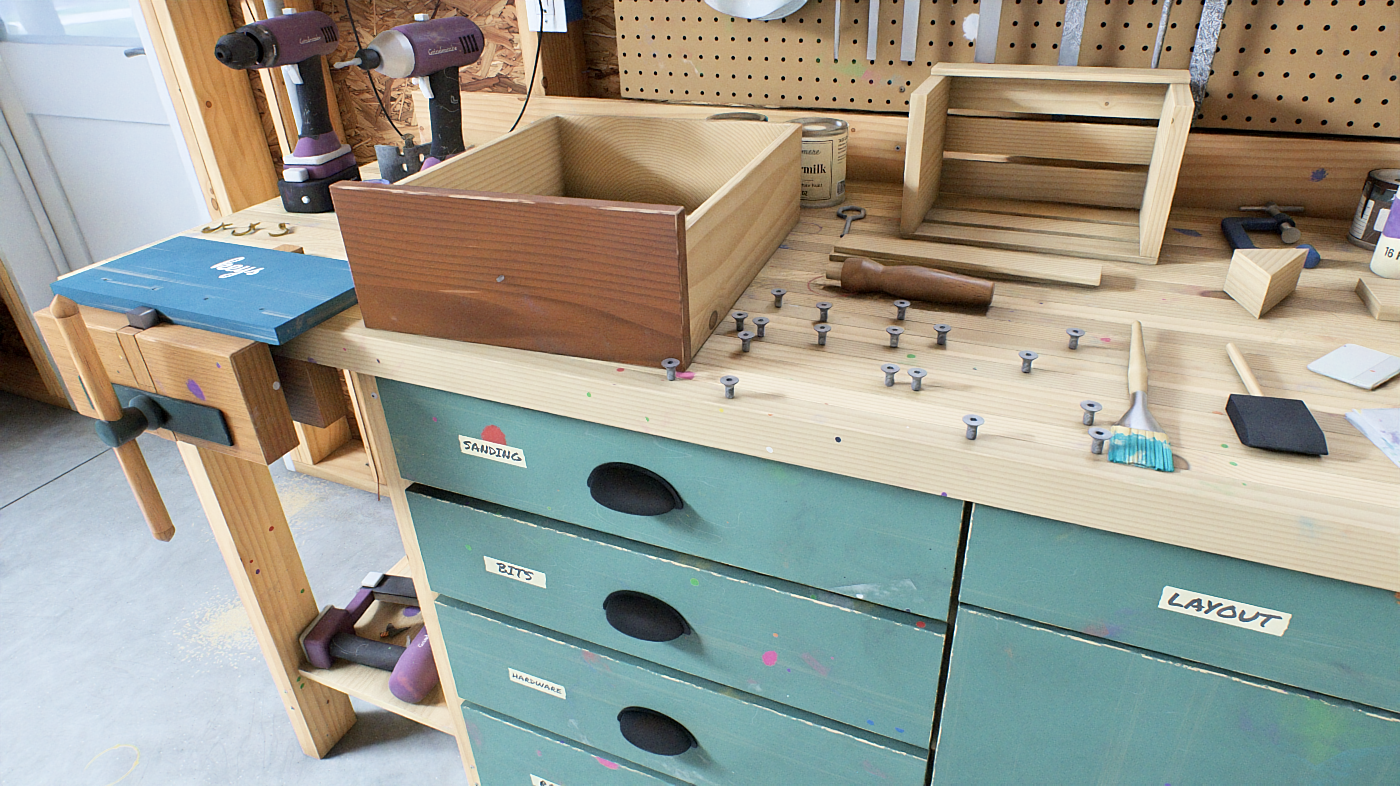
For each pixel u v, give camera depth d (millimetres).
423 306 818
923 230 1025
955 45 1105
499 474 893
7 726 1556
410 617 1474
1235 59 993
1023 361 727
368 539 1985
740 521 787
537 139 1095
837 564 764
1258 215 1052
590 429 809
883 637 783
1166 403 680
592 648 981
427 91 1035
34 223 2363
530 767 1155
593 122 1121
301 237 1110
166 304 882
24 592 1869
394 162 1277
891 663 795
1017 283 898
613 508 807
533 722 1097
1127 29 1022
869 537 735
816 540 761
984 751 800
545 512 892
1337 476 589
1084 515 618
